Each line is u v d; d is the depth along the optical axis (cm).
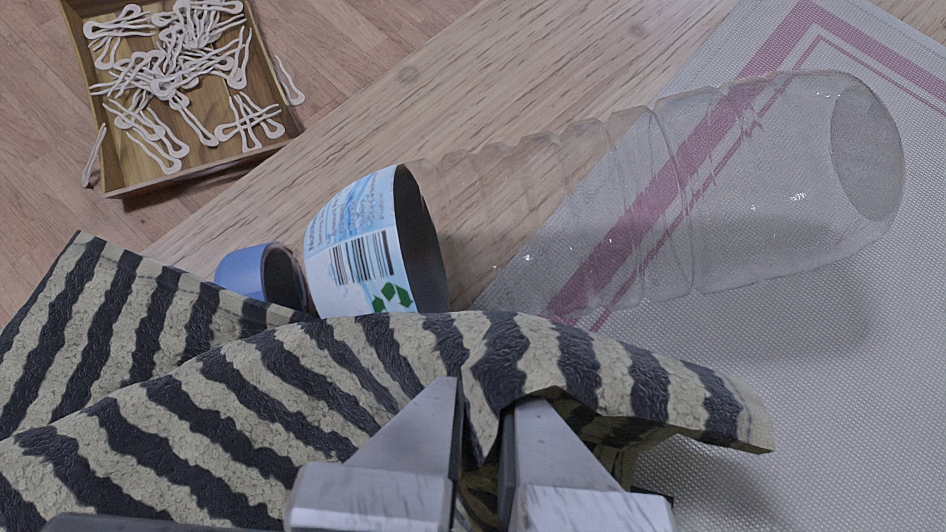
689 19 31.6
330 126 27.2
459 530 17.2
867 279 26.4
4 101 122.1
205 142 118.3
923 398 24.4
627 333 24.5
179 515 17.9
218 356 19.3
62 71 126.0
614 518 9.7
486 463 13.5
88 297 21.0
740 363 24.4
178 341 20.6
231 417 18.9
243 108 124.7
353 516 9.4
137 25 130.6
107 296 20.9
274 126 123.7
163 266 20.7
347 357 17.2
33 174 116.5
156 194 117.0
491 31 30.1
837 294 25.9
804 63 30.9
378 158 26.8
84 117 122.3
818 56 31.2
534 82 29.1
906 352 25.2
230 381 18.9
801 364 24.6
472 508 14.9
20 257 109.9
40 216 113.4
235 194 25.5
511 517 11.5
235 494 18.4
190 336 20.5
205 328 20.3
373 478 10.0
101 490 17.6
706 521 21.9
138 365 20.8
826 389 24.2
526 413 12.6
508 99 28.6
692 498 22.2
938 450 23.7
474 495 14.3
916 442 23.7
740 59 30.7
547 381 12.7
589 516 9.7
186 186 118.2
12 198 114.2
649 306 25.0
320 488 9.7
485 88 28.7
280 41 133.8
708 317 25.0
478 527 15.6
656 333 24.6
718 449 23.0
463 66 29.1
